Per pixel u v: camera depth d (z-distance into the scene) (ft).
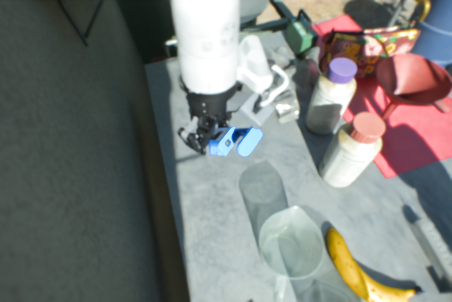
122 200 1.611
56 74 1.228
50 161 0.976
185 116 2.170
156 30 4.427
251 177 1.849
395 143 1.927
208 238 1.644
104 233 1.242
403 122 2.021
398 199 1.711
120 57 2.817
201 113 1.152
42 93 1.058
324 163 1.692
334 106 1.696
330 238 1.534
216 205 1.754
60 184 0.997
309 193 1.764
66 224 0.961
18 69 0.945
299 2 7.834
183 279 2.713
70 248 0.942
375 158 1.872
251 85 1.034
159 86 2.369
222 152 1.406
